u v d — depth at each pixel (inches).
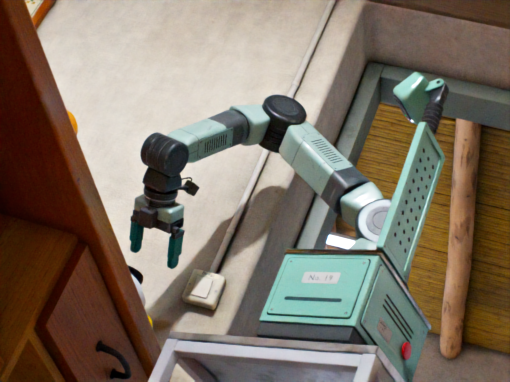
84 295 66.05
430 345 229.13
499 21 103.83
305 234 103.54
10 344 60.64
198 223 94.31
